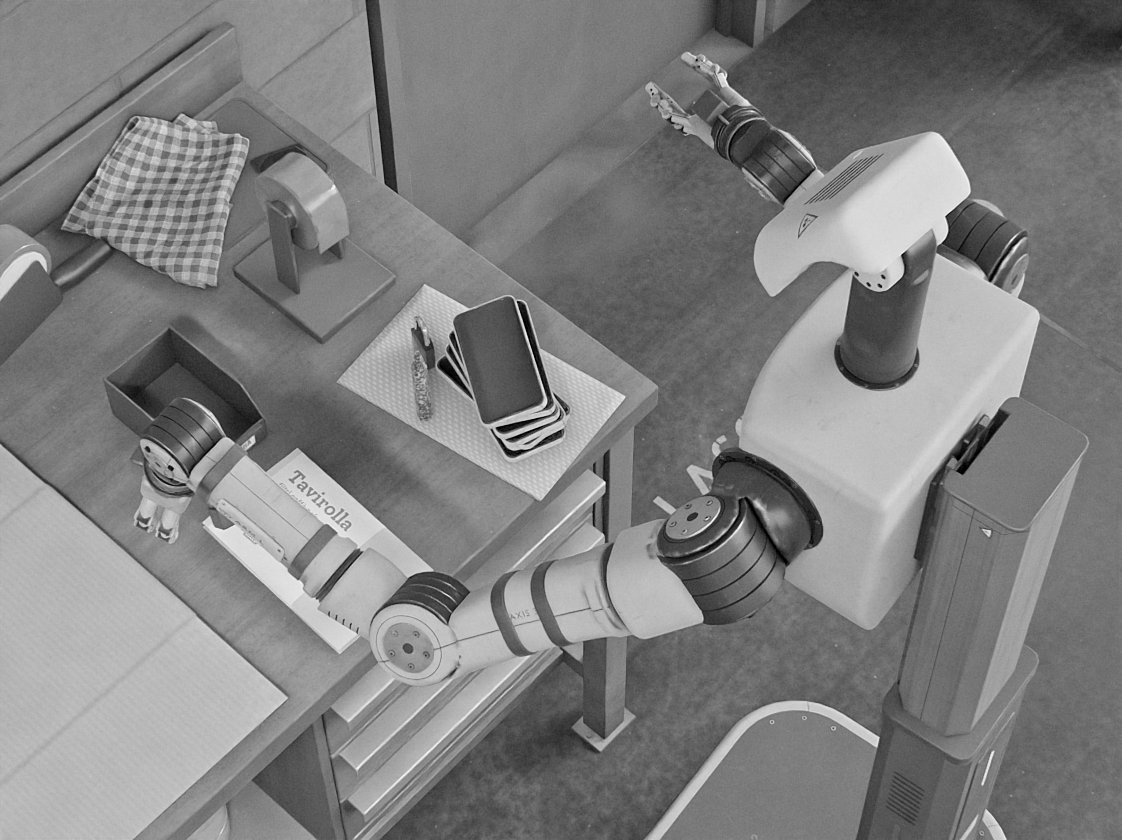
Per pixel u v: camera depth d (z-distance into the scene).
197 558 2.670
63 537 2.670
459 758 3.317
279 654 2.599
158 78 2.958
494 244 4.058
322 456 2.750
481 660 2.288
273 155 2.983
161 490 2.413
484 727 3.325
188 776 2.499
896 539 2.210
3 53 2.749
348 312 2.845
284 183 2.723
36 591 2.629
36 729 2.531
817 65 4.297
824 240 2.004
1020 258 2.356
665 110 2.796
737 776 3.191
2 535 2.672
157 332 2.854
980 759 2.551
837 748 3.214
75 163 2.917
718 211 4.099
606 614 2.202
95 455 2.751
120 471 2.738
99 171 2.954
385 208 2.965
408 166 3.612
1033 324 2.239
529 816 3.441
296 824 3.240
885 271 2.036
